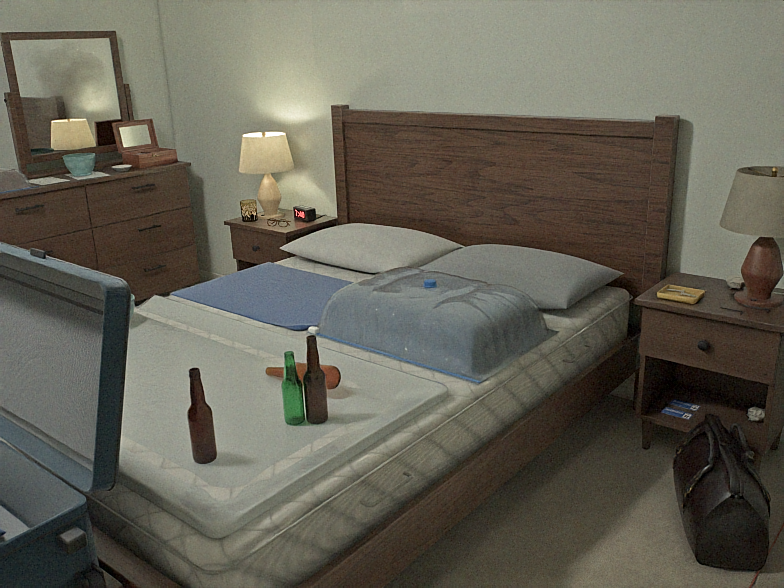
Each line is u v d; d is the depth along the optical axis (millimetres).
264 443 1866
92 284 1488
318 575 1645
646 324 2588
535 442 2351
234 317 2743
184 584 1536
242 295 2967
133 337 2588
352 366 2290
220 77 4294
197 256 4927
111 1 4265
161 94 4616
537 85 3043
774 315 2371
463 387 2125
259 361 2352
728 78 2578
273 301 2883
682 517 2280
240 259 3976
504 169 3166
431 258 3193
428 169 3425
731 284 2619
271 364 2327
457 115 3222
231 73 4224
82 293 1508
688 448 2371
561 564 2186
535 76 3038
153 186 4156
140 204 4114
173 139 4738
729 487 2095
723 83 2593
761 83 2517
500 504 2478
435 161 3387
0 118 3918
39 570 1369
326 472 1730
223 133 4412
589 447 2798
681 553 2213
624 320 2888
